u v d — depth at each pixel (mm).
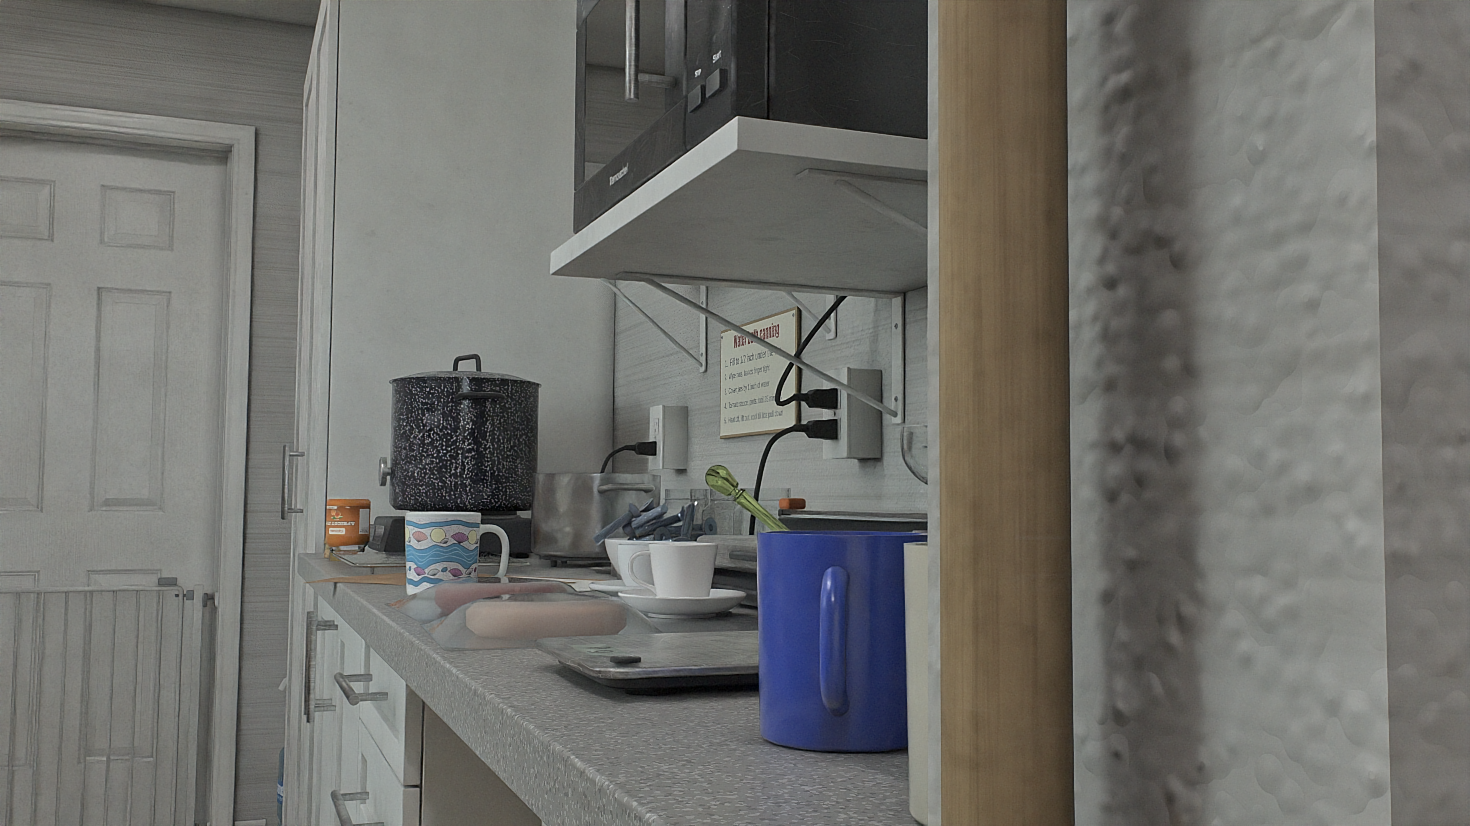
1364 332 178
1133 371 222
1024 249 215
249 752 3786
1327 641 182
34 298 3741
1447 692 177
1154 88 220
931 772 281
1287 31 193
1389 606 174
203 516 3871
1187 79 212
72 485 3749
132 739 3700
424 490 2305
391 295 2618
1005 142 216
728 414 2122
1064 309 219
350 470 2572
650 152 1192
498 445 2330
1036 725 210
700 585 1197
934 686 281
